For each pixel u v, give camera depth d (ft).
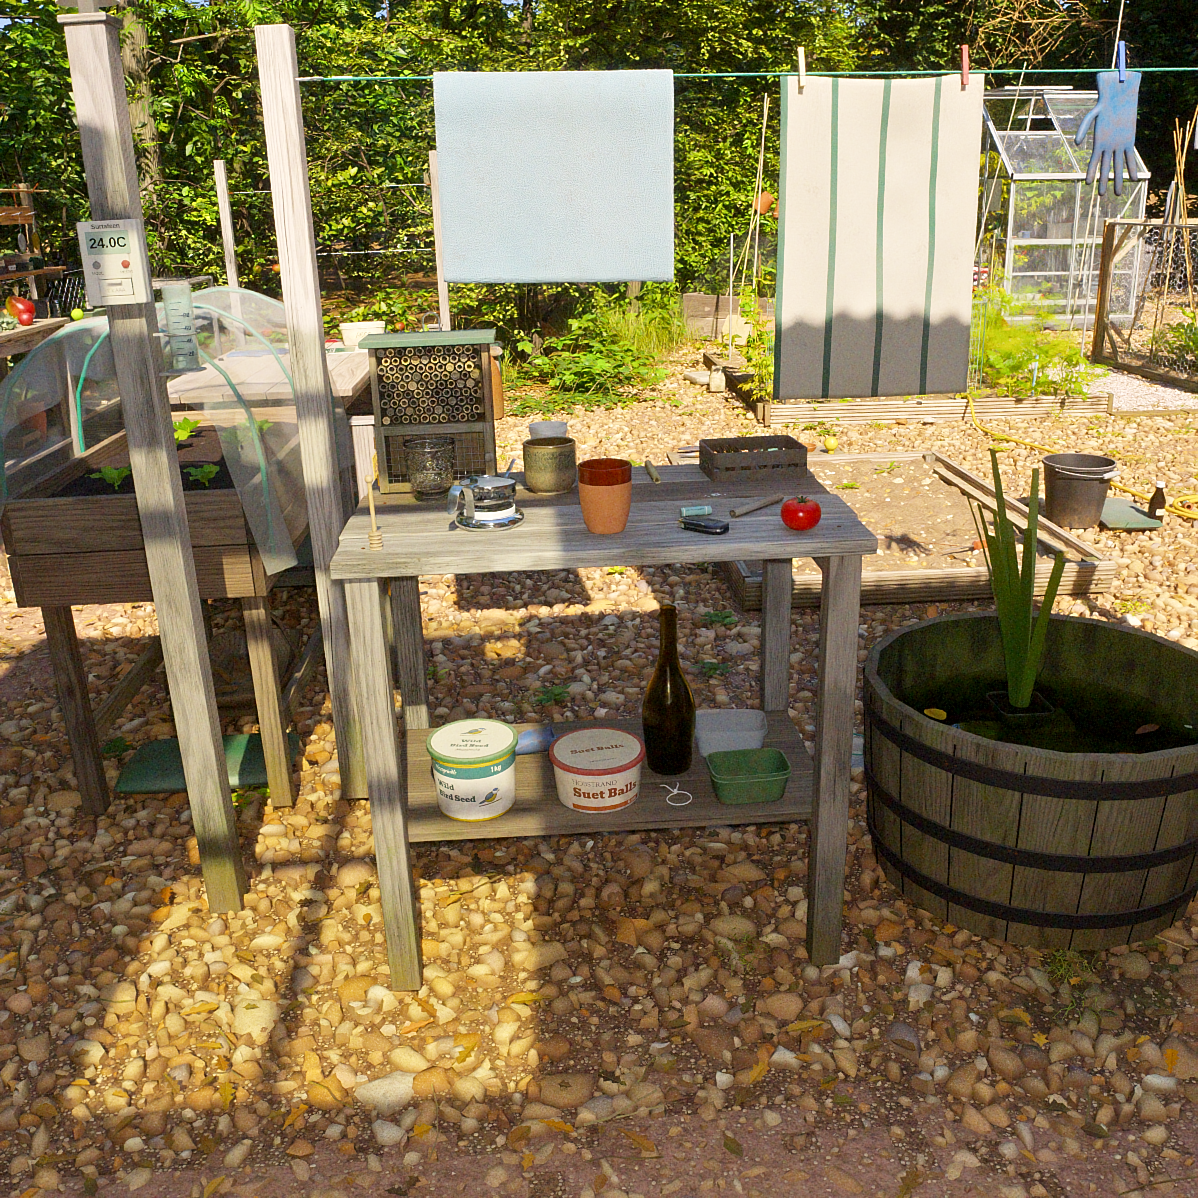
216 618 11.824
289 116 6.479
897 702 6.307
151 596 7.183
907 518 13.423
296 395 7.029
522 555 5.172
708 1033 5.647
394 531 5.597
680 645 10.610
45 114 26.609
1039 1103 5.178
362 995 6.066
